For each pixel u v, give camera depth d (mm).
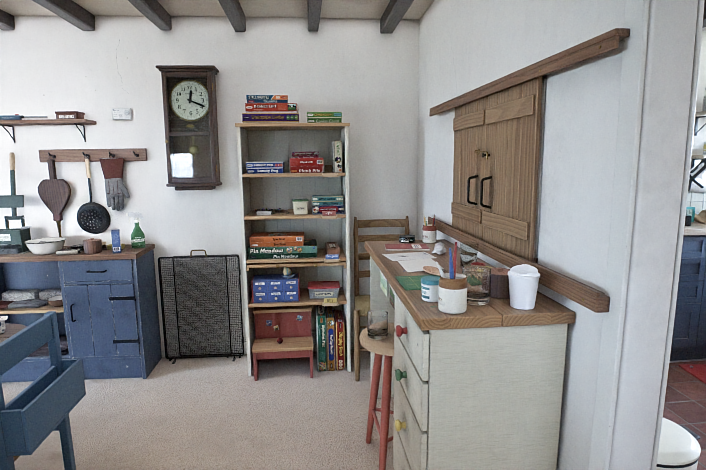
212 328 3096
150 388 2716
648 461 1151
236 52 2903
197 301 3058
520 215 1557
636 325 1087
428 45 2767
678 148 1027
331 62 2966
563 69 1322
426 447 1324
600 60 1152
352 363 3045
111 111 2887
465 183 2095
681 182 1042
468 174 2053
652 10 976
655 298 1080
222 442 2184
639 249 1057
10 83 2804
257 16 2875
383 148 3083
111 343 2772
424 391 1295
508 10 1668
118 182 2902
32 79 2813
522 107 1501
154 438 2215
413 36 2989
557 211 1378
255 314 2912
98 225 2943
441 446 1323
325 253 2940
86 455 2079
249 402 2554
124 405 2522
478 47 1971
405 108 3056
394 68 3009
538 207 1490
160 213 3013
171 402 2555
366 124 3048
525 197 1518
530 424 1339
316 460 2048
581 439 1272
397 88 3031
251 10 2759
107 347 2774
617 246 1088
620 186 1072
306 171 2738
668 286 1079
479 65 1966
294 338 2934
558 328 1299
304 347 2794
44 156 2872
